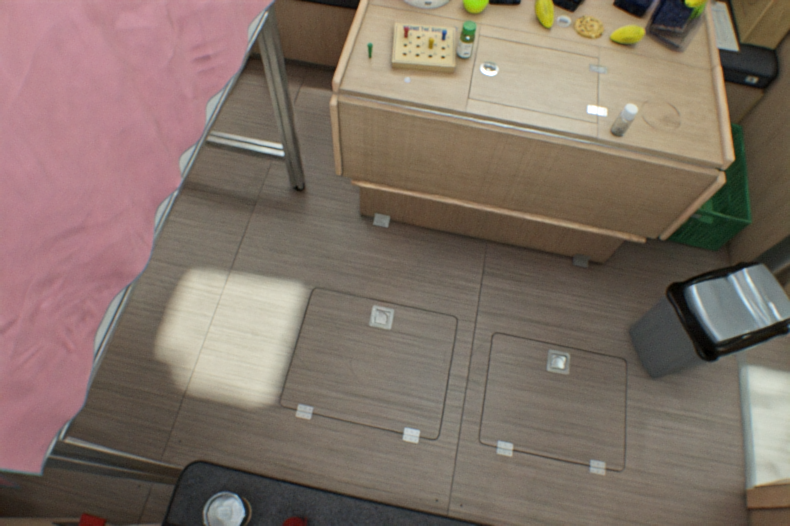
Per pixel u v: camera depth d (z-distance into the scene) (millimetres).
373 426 1717
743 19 1976
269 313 1872
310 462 1658
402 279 1955
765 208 1883
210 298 1887
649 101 1439
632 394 1800
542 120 1388
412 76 1436
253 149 1913
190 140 1038
